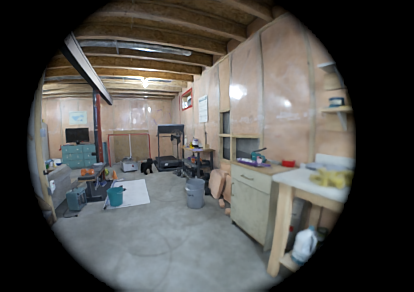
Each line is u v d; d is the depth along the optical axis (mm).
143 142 5587
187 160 3314
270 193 1153
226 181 2351
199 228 1651
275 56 1473
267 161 1557
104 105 4998
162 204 2246
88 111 4810
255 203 1306
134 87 4031
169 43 1941
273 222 1207
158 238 1484
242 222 1485
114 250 1273
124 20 1649
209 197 2456
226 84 2360
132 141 5435
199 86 3317
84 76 2284
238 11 1564
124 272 1029
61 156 4562
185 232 1584
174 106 5498
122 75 3032
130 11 1290
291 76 1331
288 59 1323
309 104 1201
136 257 1210
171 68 2965
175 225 1716
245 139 2188
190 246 1367
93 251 1219
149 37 1858
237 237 1465
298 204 1177
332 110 830
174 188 2883
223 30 1699
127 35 1751
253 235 1329
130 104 5320
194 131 3791
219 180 2351
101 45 1839
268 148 1656
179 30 1965
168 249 1327
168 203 2276
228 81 2311
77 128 4522
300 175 884
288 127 1417
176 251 1301
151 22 1754
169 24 1822
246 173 1410
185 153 4558
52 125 4378
